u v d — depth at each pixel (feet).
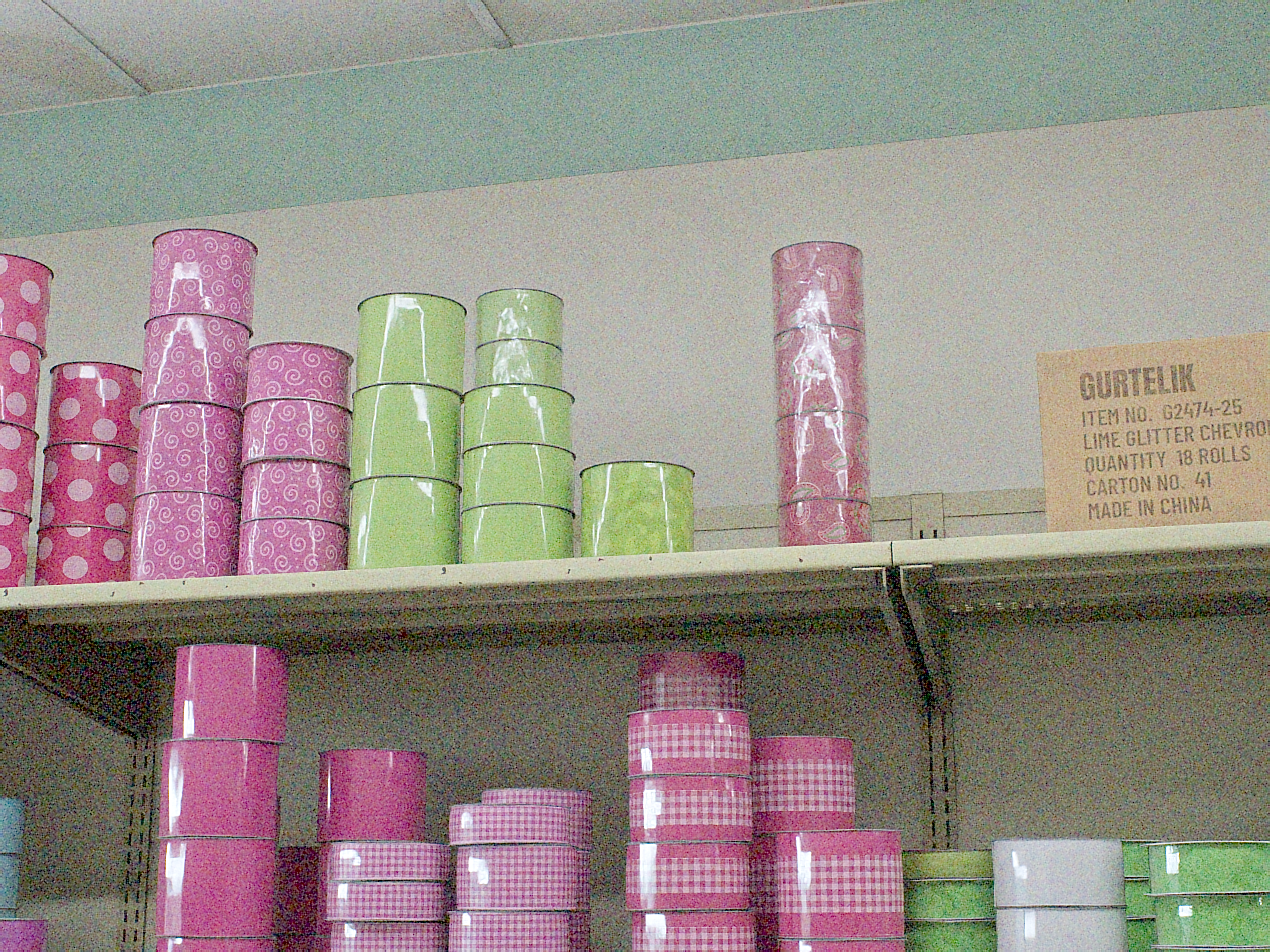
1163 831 6.626
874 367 7.808
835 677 7.075
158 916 6.089
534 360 7.024
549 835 5.839
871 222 7.974
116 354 8.801
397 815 6.481
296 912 6.891
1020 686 6.886
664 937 5.591
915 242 7.899
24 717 7.941
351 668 7.602
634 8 8.308
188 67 8.860
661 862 5.632
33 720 7.926
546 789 6.302
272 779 6.272
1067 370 5.996
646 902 5.634
